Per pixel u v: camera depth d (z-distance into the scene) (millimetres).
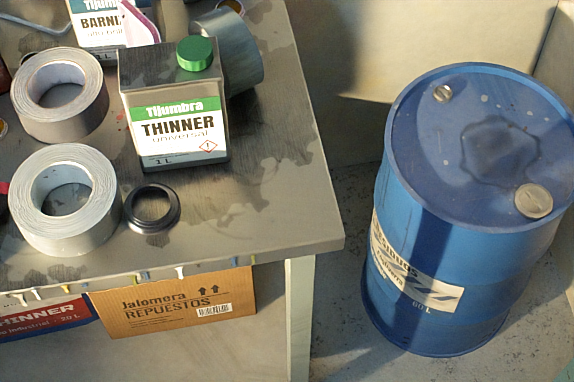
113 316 1580
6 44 1153
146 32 1003
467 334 1749
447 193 1396
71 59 1073
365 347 1869
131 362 1656
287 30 1163
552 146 1446
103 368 1648
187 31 1162
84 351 1666
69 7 1020
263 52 1142
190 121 961
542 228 1377
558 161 1430
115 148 1062
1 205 1010
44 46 1150
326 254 1988
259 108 1094
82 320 1669
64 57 1075
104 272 973
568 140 1453
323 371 1840
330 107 1883
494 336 1881
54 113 1029
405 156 1433
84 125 1053
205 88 914
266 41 1152
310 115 1088
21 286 962
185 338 1684
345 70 1778
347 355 1859
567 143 1450
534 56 1860
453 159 1431
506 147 1444
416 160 1429
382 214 1559
